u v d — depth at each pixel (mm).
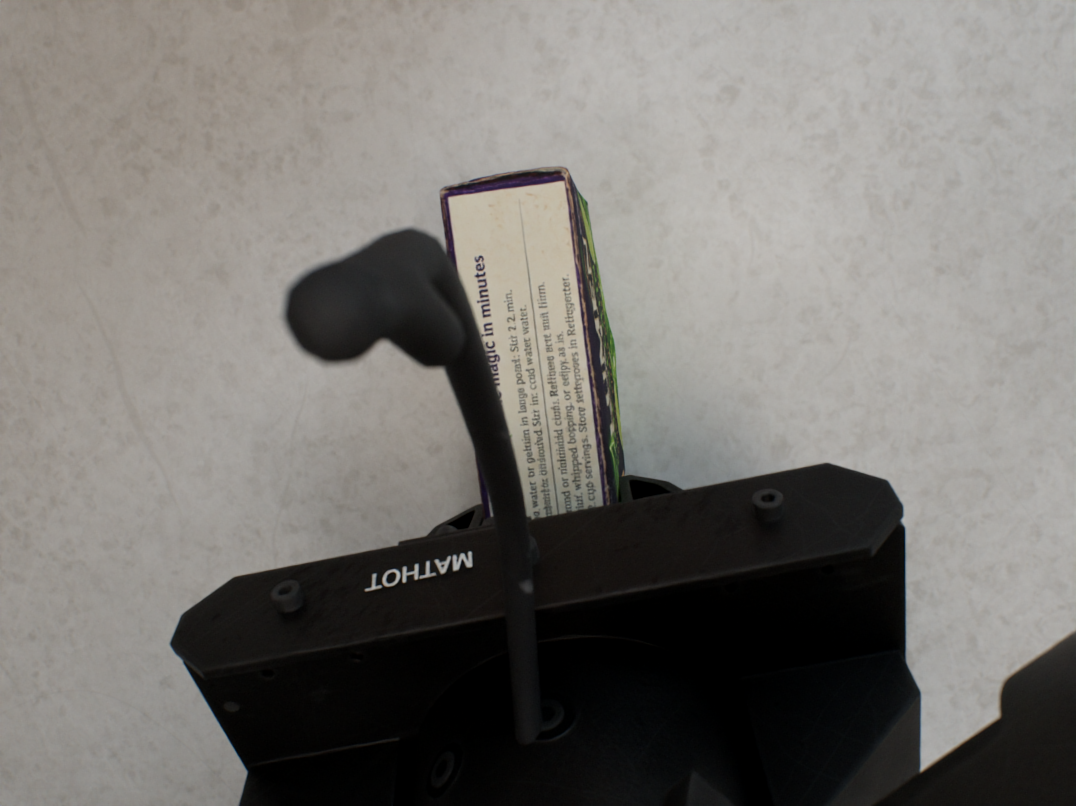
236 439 272
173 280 268
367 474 270
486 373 83
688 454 259
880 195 244
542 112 250
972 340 247
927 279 246
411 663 150
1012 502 252
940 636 259
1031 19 234
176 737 288
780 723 146
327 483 271
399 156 256
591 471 189
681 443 259
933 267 245
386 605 140
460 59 250
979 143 240
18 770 296
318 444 270
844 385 252
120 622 285
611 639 148
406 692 153
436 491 268
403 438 267
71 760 293
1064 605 254
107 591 284
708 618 147
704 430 258
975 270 244
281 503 274
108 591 284
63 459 279
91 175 266
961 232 243
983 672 259
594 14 245
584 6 245
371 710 155
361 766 156
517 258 184
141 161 264
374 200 258
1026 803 64
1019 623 256
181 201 264
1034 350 246
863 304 248
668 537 139
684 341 255
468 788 132
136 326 271
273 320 266
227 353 269
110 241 268
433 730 149
